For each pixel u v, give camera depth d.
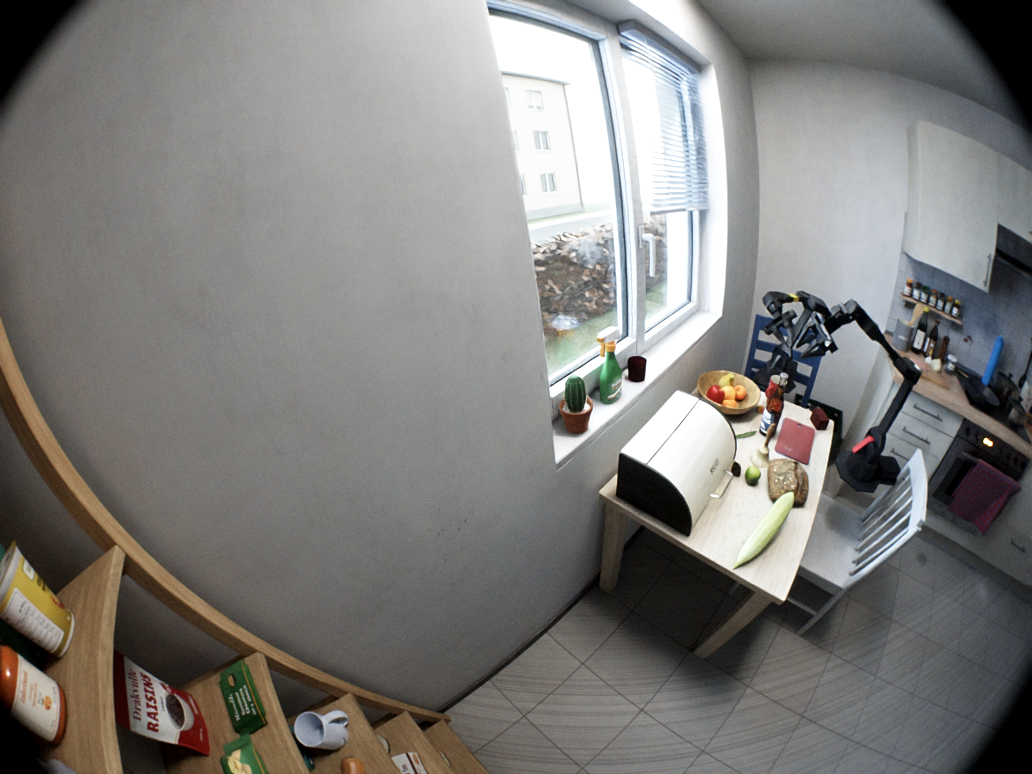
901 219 0.777
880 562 0.548
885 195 0.795
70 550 0.154
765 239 1.571
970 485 0.508
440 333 0.489
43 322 0.108
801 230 1.350
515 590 0.941
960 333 0.666
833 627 0.842
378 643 0.628
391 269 0.404
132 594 0.236
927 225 0.556
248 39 0.146
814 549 0.856
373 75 0.269
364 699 0.571
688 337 1.242
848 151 0.843
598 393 1.028
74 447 0.167
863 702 0.470
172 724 0.152
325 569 0.481
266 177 0.257
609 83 0.636
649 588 1.353
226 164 0.218
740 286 1.511
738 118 0.991
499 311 0.546
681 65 0.746
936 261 0.588
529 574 0.957
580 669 1.109
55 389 0.137
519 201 0.488
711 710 0.803
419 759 0.568
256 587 0.397
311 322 0.360
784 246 1.492
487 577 0.809
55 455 0.126
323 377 0.394
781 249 1.518
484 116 0.388
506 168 0.449
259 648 0.362
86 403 0.176
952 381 0.682
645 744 0.771
